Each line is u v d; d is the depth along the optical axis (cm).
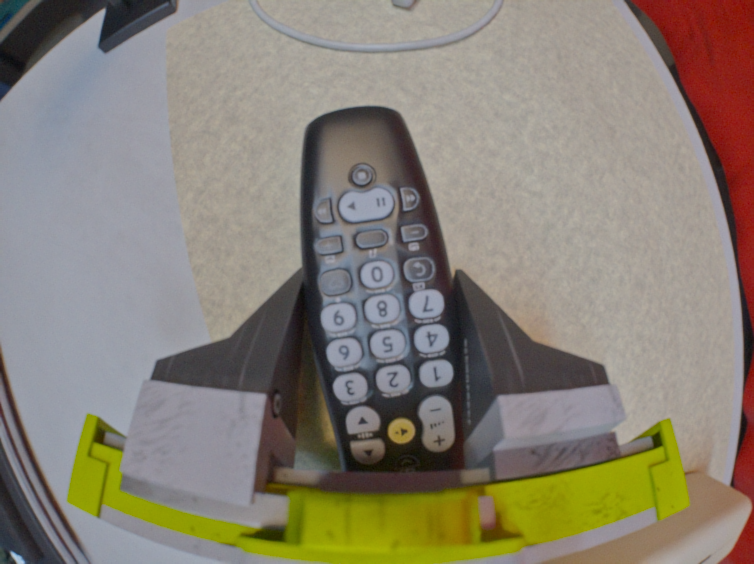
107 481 6.8
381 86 14.7
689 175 15.2
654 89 15.2
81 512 14.4
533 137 14.7
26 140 14.6
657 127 15.2
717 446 15.2
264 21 14.4
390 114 12.1
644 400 14.7
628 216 14.8
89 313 14.7
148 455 6.7
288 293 11.9
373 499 5.6
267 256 14.6
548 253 14.9
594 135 14.7
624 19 15.3
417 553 5.0
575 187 14.7
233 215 14.6
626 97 15.1
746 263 14.9
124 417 14.7
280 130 14.7
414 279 11.9
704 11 10.3
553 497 7.3
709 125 15.2
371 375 11.9
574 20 15.1
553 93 14.7
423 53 14.7
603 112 15.0
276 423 8.9
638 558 8.9
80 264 14.7
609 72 15.1
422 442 12.4
